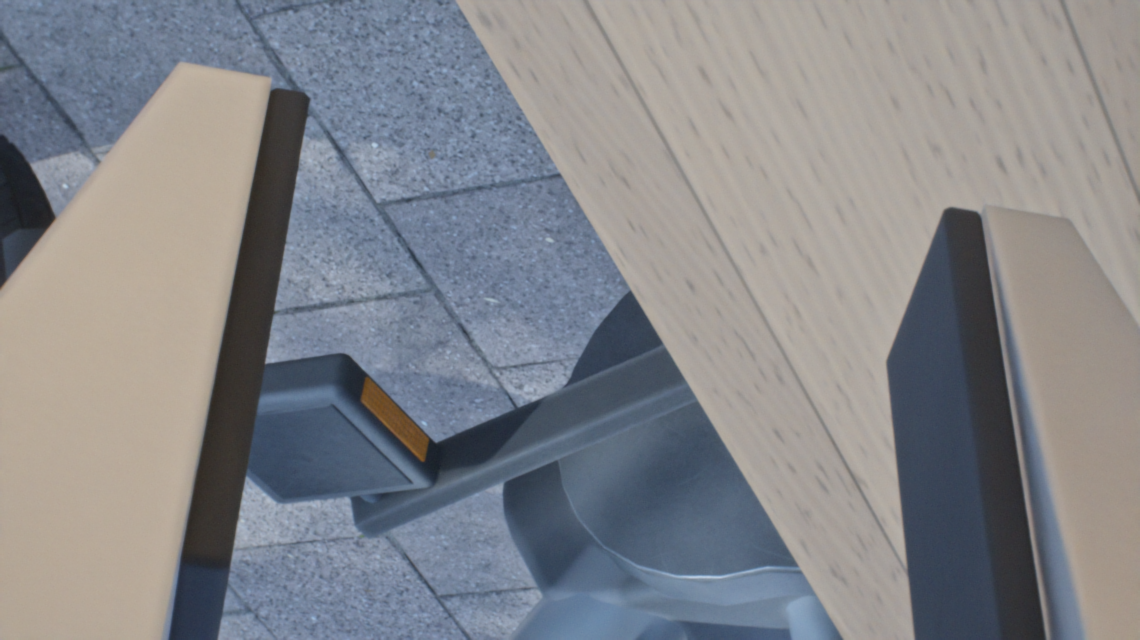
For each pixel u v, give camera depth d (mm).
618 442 1205
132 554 96
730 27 236
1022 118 238
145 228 114
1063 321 123
